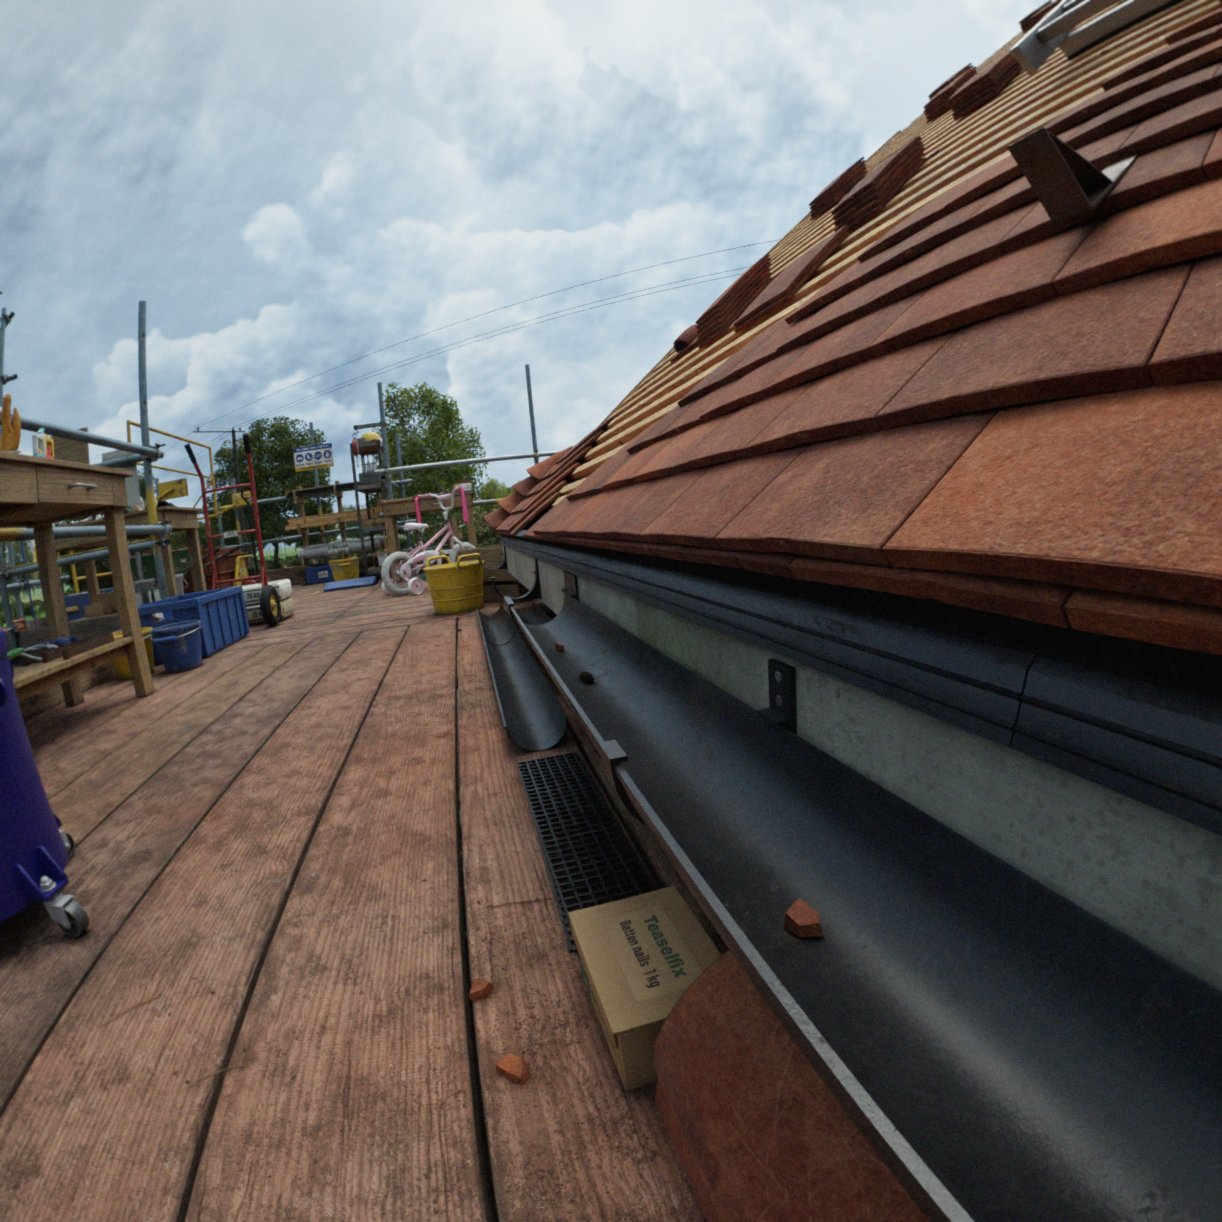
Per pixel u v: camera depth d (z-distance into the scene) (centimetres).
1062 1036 14.1
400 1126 32.5
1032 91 73.5
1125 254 19.0
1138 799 13.7
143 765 106.7
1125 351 16.5
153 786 95.7
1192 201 16.8
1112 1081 11.5
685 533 43.4
